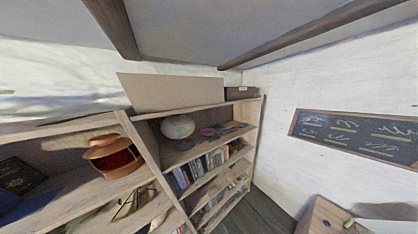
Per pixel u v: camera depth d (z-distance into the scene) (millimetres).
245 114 818
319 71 497
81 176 366
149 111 289
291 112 667
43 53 300
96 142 297
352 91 435
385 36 341
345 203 593
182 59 522
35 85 309
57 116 352
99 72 379
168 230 522
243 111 825
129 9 211
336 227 521
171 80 296
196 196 688
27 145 322
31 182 327
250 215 1004
